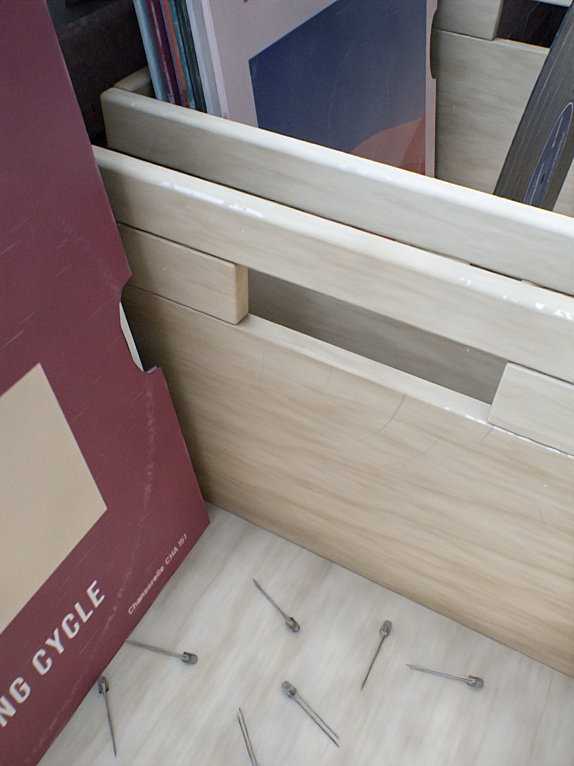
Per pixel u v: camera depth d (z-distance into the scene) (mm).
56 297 284
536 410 275
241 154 330
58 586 327
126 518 362
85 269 294
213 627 396
